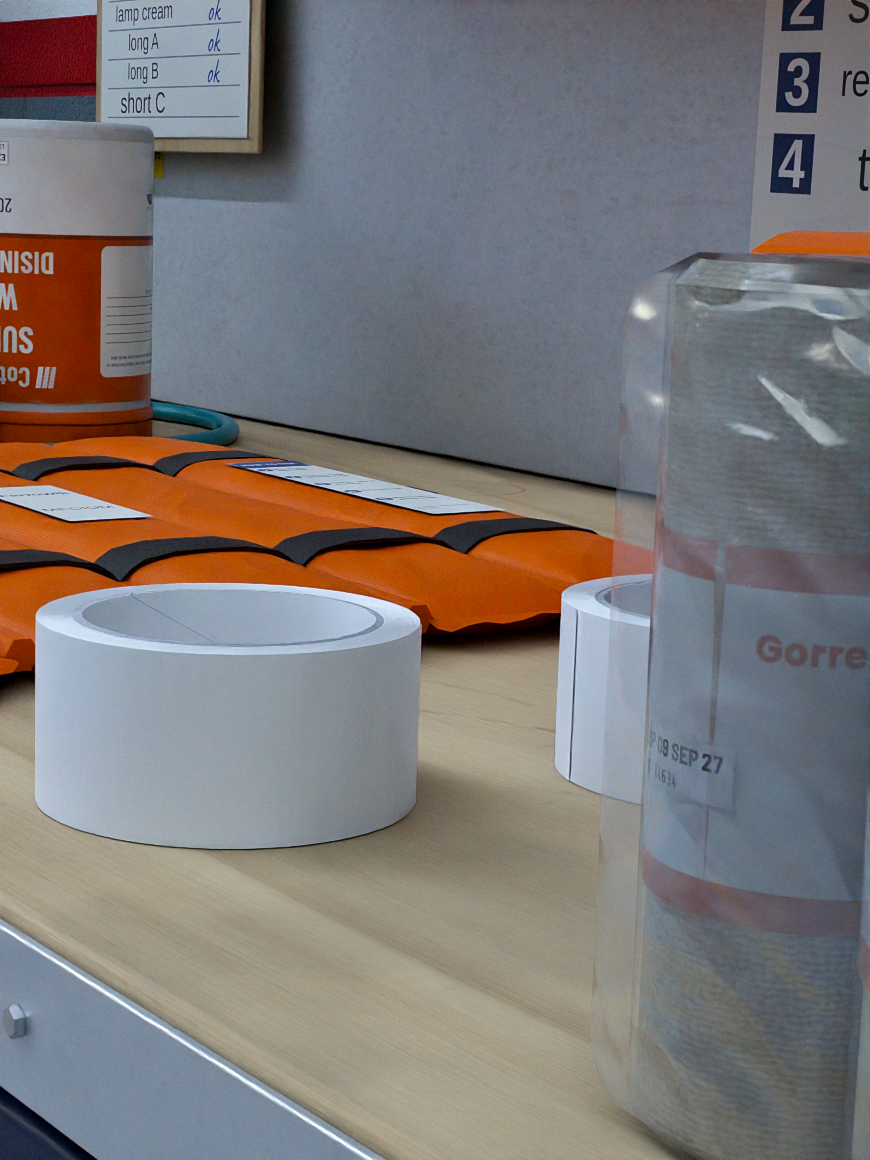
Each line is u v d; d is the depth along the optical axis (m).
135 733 0.561
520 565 0.893
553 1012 0.460
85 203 1.313
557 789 0.631
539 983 0.476
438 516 0.968
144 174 1.344
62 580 0.797
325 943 0.497
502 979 0.478
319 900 0.526
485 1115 0.408
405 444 1.415
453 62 1.348
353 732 0.572
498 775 0.644
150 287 1.369
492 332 1.336
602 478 1.265
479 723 0.705
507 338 1.325
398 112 1.396
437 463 1.362
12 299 1.316
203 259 1.595
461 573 0.854
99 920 0.507
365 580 0.848
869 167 1.090
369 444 1.448
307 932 0.503
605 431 1.260
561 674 0.646
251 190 1.538
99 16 1.645
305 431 1.511
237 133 1.502
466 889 0.538
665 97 1.202
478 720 0.709
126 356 1.347
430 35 1.364
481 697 0.741
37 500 0.967
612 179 1.241
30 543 0.906
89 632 0.575
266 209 1.524
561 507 1.191
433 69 1.364
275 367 1.529
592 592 0.657
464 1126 0.402
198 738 0.558
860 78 1.090
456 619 0.815
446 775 0.642
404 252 1.401
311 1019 0.451
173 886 0.533
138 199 1.341
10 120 1.303
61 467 1.089
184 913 0.514
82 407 1.333
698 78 1.181
